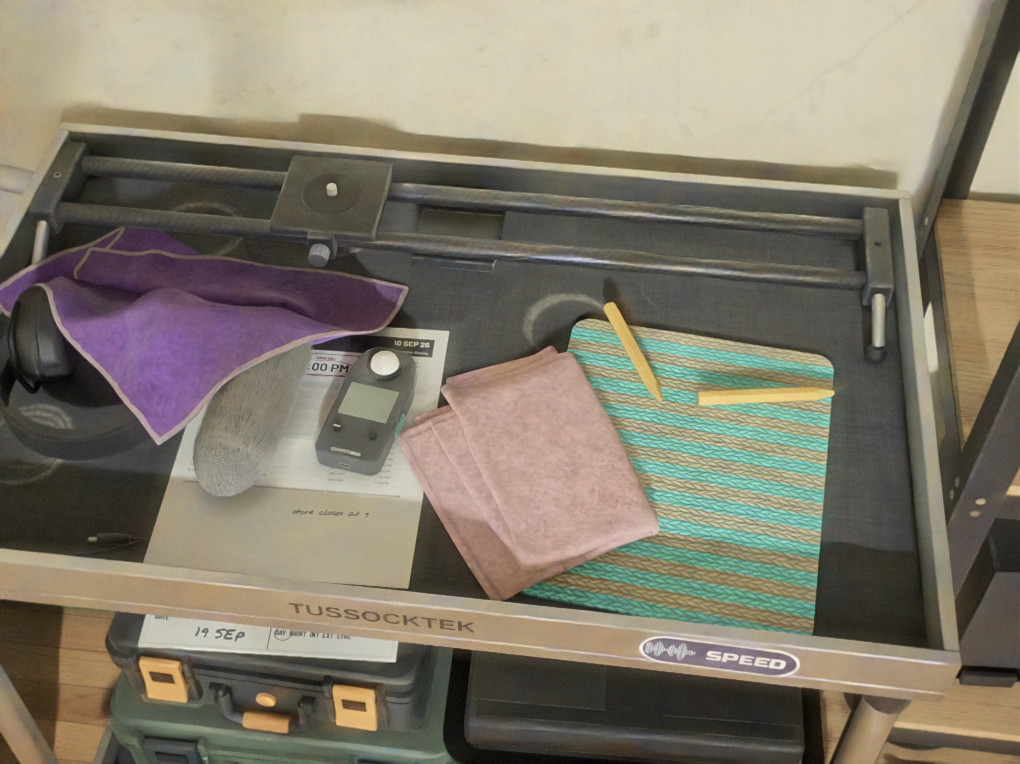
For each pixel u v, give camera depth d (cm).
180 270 127.9
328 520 109.9
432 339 123.0
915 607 104.6
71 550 108.1
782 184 130.9
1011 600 132.9
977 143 127.9
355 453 111.7
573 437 113.1
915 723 143.0
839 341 122.8
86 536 109.0
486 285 127.5
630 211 125.7
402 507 110.8
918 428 112.2
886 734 110.1
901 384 119.5
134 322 113.6
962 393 116.8
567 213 126.6
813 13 121.9
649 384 117.7
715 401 116.7
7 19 133.8
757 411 116.9
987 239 129.4
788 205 132.0
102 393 118.8
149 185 136.8
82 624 204.3
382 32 129.3
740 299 126.3
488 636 102.4
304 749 152.8
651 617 103.7
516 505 108.6
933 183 135.0
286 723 150.1
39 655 200.9
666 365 120.4
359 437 112.8
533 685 136.7
